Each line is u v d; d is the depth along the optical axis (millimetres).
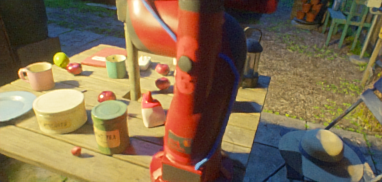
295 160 1095
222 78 499
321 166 1064
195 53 457
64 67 1109
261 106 940
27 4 2124
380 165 1773
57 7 5249
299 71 3161
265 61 3350
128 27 598
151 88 1006
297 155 1119
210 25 440
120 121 643
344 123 2195
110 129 638
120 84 1020
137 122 807
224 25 511
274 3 417
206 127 519
